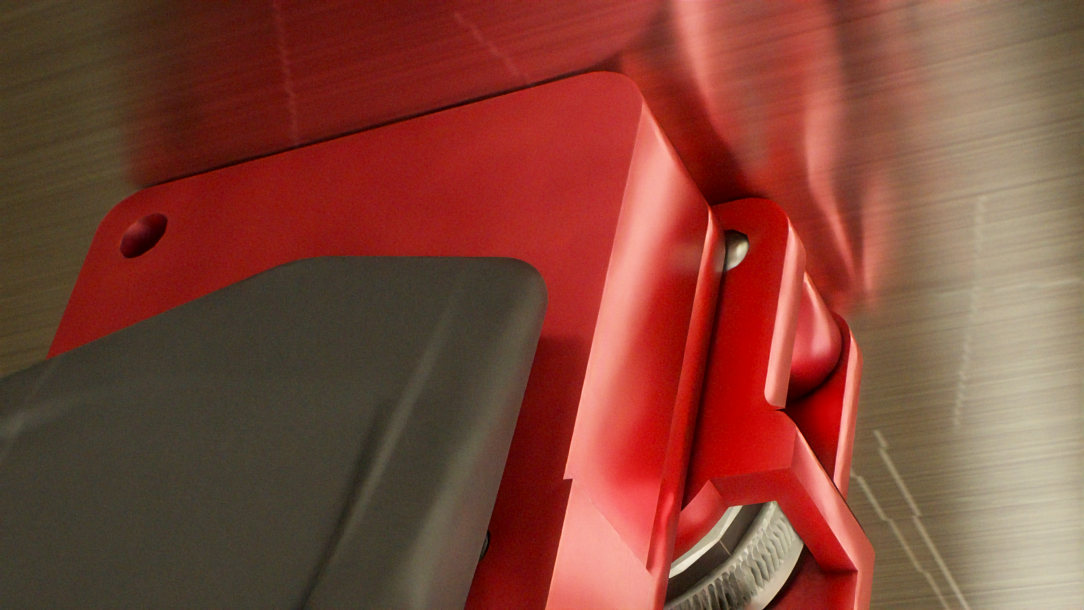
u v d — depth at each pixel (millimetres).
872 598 137
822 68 95
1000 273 105
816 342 105
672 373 94
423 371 78
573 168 94
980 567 131
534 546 81
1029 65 92
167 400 79
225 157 108
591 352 86
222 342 81
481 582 82
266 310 83
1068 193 99
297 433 76
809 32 93
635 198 92
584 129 95
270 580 70
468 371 78
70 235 116
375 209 99
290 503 73
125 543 72
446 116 101
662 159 95
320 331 82
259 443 76
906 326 110
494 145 98
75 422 78
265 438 76
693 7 93
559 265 90
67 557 72
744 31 94
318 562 70
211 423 77
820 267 107
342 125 104
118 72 103
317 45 99
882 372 114
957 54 93
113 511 74
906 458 121
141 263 107
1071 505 123
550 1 94
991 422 117
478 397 77
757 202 103
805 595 99
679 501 93
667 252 95
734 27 93
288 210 103
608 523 85
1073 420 115
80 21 100
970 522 126
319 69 100
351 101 102
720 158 101
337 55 99
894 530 129
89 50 102
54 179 112
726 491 94
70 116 107
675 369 94
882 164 100
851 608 97
